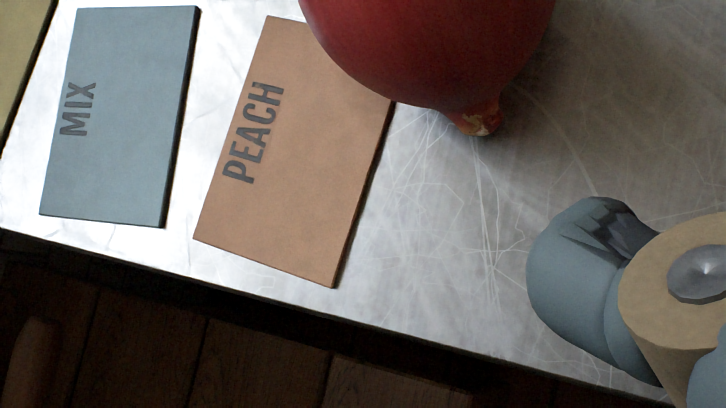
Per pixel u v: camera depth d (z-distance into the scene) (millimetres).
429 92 193
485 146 224
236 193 248
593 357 203
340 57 193
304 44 249
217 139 257
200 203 255
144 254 260
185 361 749
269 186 245
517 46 185
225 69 261
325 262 233
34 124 287
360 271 231
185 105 264
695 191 201
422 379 664
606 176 210
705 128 203
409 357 1139
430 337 220
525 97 222
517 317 212
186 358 749
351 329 1180
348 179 235
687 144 204
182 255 254
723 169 200
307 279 235
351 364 688
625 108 211
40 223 278
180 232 256
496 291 215
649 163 207
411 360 1137
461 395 648
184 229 256
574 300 74
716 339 58
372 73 190
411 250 226
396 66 184
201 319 750
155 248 259
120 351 777
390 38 177
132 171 265
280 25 253
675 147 205
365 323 228
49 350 516
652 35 212
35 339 513
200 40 267
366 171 233
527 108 221
